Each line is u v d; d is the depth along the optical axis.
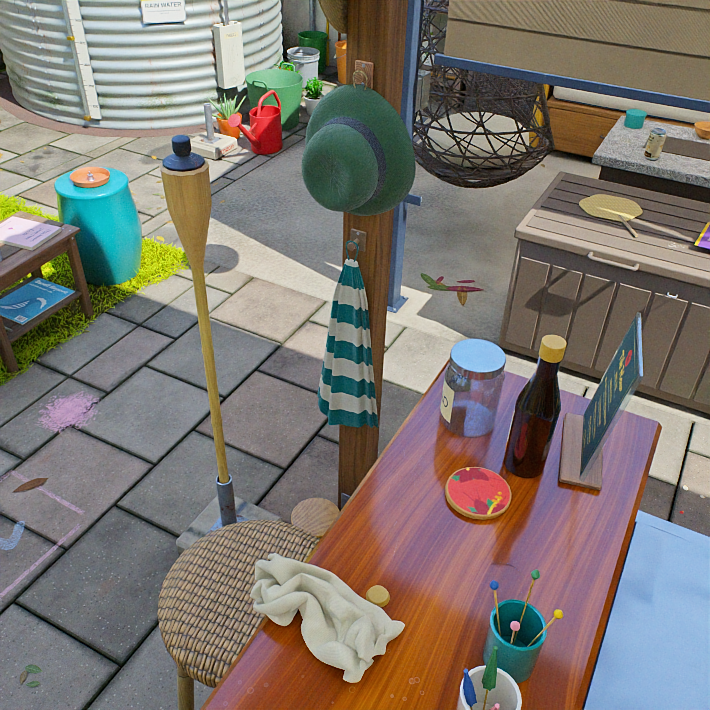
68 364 2.887
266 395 2.777
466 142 3.053
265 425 2.647
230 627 1.205
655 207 2.819
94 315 3.130
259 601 0.881
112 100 4.688
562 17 2.311
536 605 0.903
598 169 4.542
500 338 2.991
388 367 2.933
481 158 3.101
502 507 1.011
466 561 0.950
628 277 2.578
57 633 1.987
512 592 0.916
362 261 1.701
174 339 3.056
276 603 0.844
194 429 2.641
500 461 1.094
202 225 1.528
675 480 2.497
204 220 1.523
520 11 2.360
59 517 2.294
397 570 0.936
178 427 2.626
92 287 3.308
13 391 2.752
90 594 2.082
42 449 2.522
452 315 3.238
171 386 2.802
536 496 1.042
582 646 0.862
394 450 1.105
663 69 2.257
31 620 2.015
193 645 1.181
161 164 1.460
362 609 0.878
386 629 0.852
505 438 1.133
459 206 4.088
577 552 0.968
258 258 3.575
